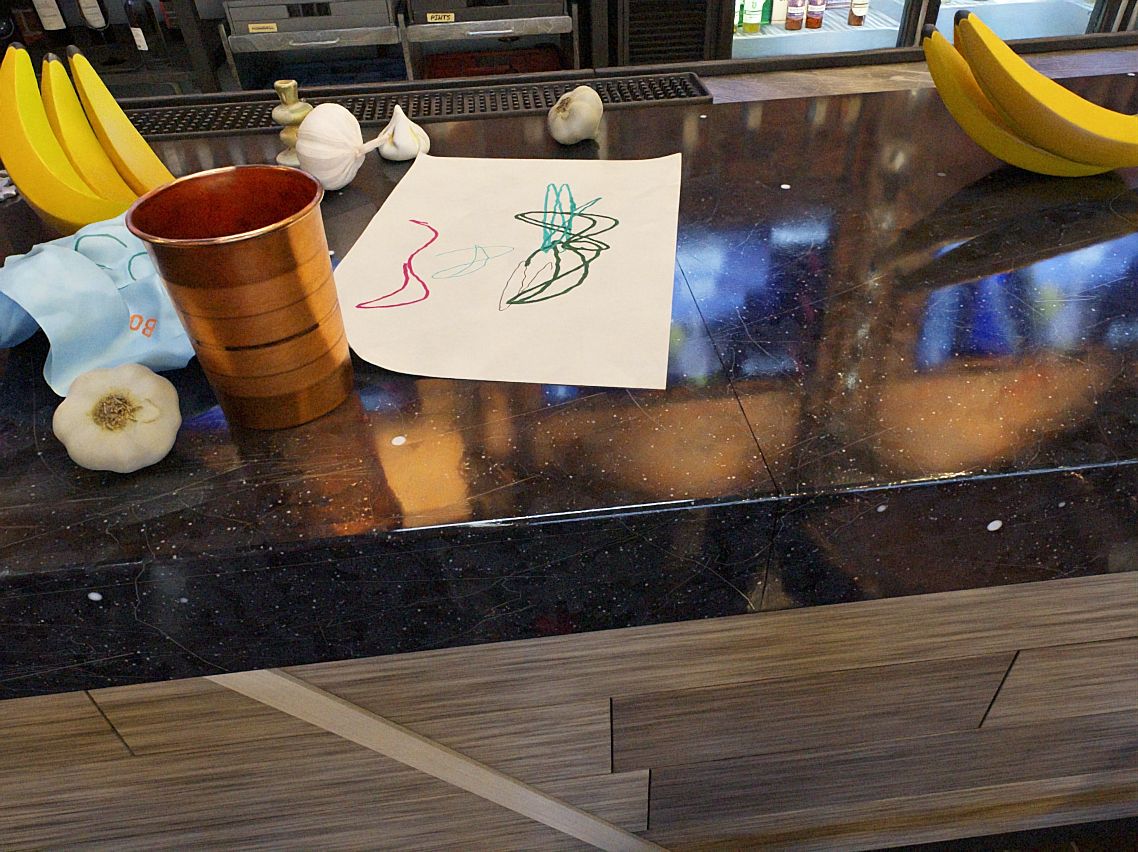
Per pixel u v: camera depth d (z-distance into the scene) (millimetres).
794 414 378
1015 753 1032
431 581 346
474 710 837
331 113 563
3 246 544
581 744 902
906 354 413
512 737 877
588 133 647
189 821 909
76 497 349
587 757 921
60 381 403
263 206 382
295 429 381
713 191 578
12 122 516
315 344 366
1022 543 375
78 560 321
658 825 1048
